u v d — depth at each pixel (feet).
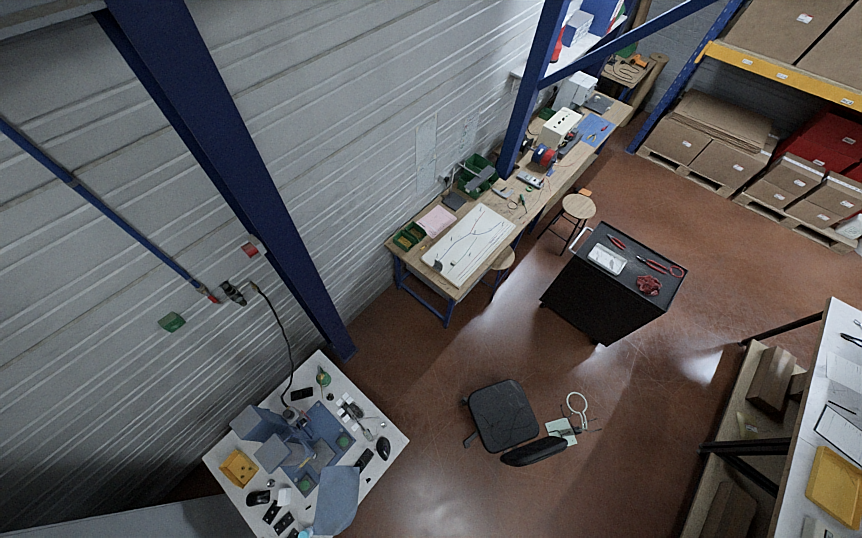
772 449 6.843
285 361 8.420
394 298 10.630
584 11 9.300
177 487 7.900
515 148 9.162
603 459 8.501
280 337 7.539
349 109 5.097
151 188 3.639
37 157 2.669
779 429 8.490
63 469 5.005
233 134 3.179
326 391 6.332
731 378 9.677
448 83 6.670
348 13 4.181
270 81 3.924
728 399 8.967
